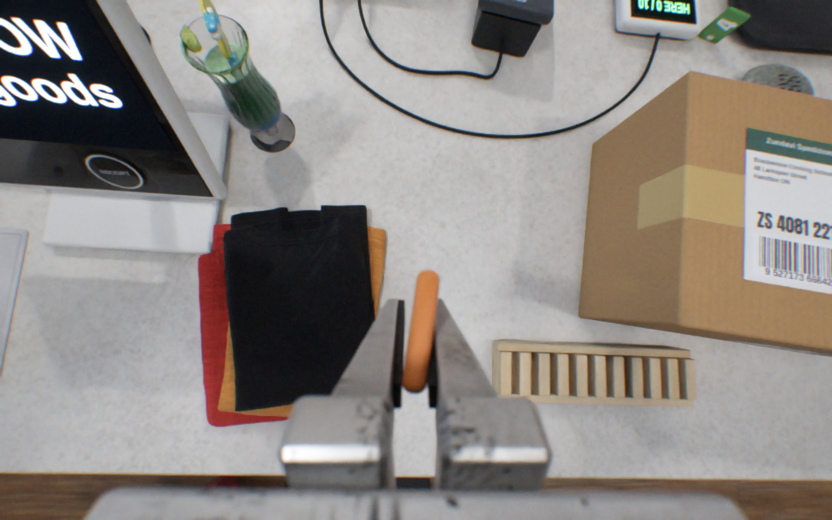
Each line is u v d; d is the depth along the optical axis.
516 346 0.370
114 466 0.341
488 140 0.420
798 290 0.274
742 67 0.464
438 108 0.419
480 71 0.431
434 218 0.401
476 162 0.415
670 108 0.308
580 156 0.427
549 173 0.421
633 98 0.444
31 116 0.223
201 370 0.359
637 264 0.317
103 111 0.219
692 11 0.442
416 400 0.373
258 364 0.329
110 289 0.362
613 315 0.338
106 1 0.169
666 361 0.377
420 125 0.415
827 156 0.292
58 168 0.263
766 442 0.400
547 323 0.396
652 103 0.332
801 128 0.294
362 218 0.379
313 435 0.054
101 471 0.340
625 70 0.448
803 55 0.475
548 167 0.422
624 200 0.350
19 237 0.360
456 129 0.413
